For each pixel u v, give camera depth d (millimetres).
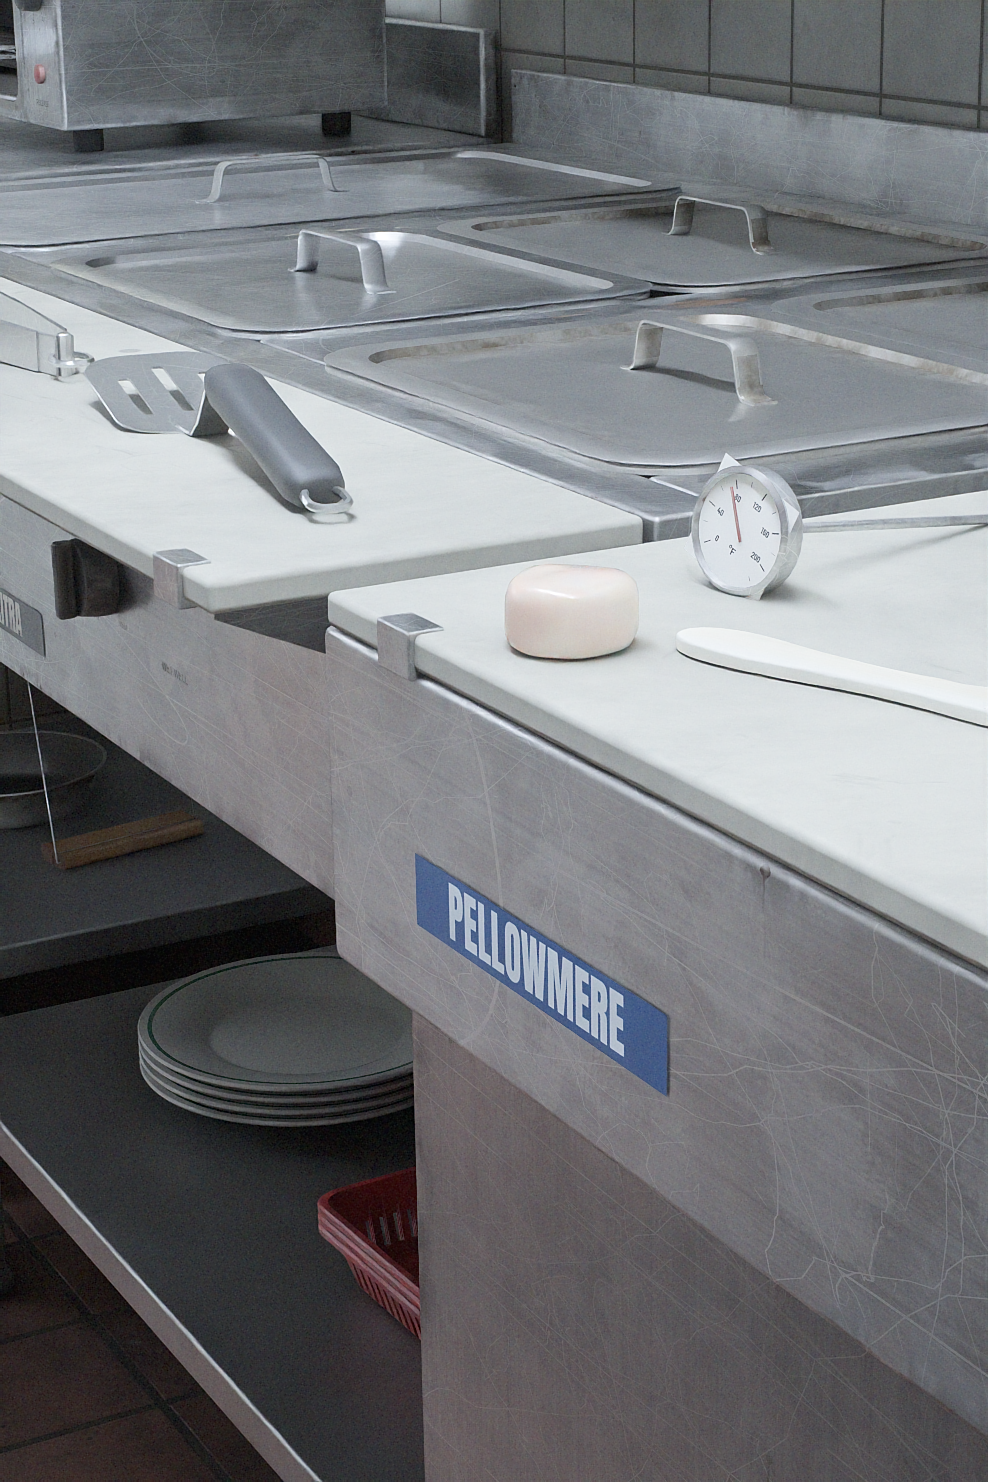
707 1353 895
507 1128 995
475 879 919
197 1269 1899
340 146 2352
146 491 1139
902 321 1489
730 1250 871
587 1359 970
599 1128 872
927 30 1883
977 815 754
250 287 1635
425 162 2225
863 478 1140
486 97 2388
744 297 1576
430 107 2470
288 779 1442
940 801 765
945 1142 709
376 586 991
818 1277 773
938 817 753
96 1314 2303
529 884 886
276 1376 1767
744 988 782
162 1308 1854
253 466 1180
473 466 1174
